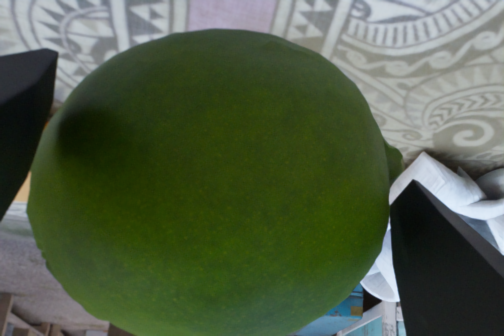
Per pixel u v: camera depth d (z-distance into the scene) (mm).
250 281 79
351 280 96
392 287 473
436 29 270
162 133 71
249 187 73
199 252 73
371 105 336
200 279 76
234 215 73
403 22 265
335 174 81
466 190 396
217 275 76
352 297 1807
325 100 81
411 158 403
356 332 2105
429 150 389
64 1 250
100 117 72
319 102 80
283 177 75
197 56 77
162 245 72
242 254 76
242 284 79
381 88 318
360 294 1827
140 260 73
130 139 71
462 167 420
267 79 77
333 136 81
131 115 71
